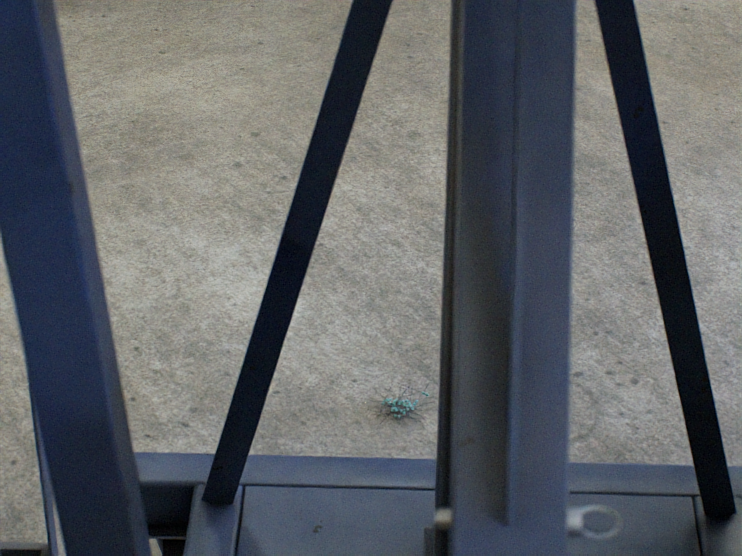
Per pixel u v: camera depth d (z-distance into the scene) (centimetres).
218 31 358.5
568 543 217.1
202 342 280.4
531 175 135.3
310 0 369.0
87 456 155.3
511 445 131.7
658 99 338.8
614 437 263.4
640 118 188.3
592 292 291.2
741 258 298.8
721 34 358.7
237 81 343.2
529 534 134.2
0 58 137.1
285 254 199.8
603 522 220.0
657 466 228.0
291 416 266.7
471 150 135.5
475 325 134.9
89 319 148.5
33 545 218.2
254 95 339.1
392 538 217.6
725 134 329.2
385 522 219.8
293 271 201.1
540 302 134.9
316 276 294.2
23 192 142.8
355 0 181.2
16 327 283.1
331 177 193.7
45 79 137.9
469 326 134.9
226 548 216.1
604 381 273.5
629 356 278.3
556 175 135.3
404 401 267.4
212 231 304.0
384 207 310.0
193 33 357.8
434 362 276.8
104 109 334.9
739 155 323.7
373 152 323.7
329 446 261.5
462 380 134.7
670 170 319.6
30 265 146.0
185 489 225.5
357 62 185.3
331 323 284.4
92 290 148.8
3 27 135.9
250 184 315.4
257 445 261.6
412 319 285.3
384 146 325.3
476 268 135.1
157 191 313.5
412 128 330.2
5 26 135.8
